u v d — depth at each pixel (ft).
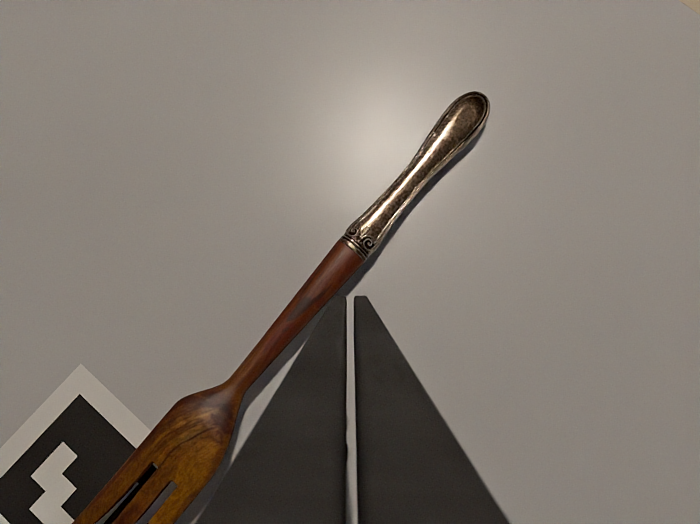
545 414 0.733
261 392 0.730
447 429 0.291
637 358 0.755
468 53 0.870
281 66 0.855
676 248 0.798
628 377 0.749
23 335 0.740
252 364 0.688
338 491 0.245
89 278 0.762
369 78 0.854
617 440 0.727
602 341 0.760
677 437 0.730
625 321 0.768
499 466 0.715
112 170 0.804
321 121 0.833
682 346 0.761
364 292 0.768
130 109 0.829
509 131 0.837
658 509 0.706
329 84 0.849
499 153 0.828
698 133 0.846
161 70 0.848
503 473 0.713
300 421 0.298
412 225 0.795
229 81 0.846
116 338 0.743
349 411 0.727
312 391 0.331
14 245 0.771
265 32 0.870
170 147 0.815
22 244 0.772
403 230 0.793
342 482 0.256
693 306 0.776
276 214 0.794
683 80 0.869
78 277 0.762
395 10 0.887
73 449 0.704
